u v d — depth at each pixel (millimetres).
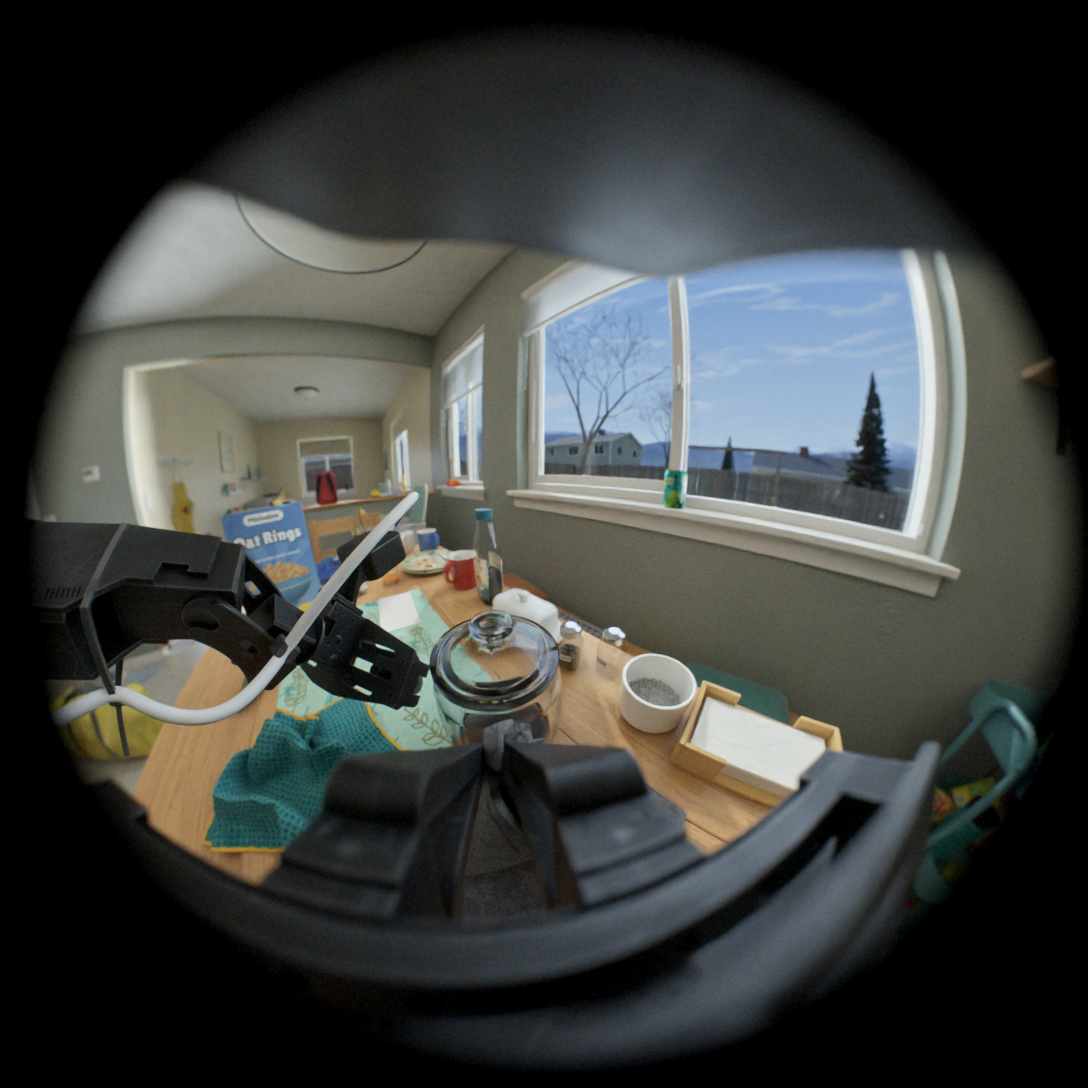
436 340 1668
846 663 374
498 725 91
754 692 481
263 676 67
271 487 2939
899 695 256
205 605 51
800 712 460
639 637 858
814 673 437
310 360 1492
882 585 309
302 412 2739
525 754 54
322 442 3483
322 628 122
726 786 170
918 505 261
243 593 84
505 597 489
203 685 175
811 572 437
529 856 77
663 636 784
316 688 267
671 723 244
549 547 1119
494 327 1087
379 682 132
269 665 73
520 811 56
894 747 235
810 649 447
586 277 668
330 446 3614
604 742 253
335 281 760
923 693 206
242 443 2051
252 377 1310
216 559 63
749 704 449
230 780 84
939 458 193
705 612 664
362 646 164
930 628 214
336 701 254
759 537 515
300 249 171
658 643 803
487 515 535
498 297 1012
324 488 1448
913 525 278
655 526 726
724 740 208
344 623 142
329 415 3260
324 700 252
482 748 79
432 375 1809
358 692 126
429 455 2103
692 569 675
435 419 1869
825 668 415
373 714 255
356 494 4199
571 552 1026
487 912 73
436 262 866
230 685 205
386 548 176
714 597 638
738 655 600
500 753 78
